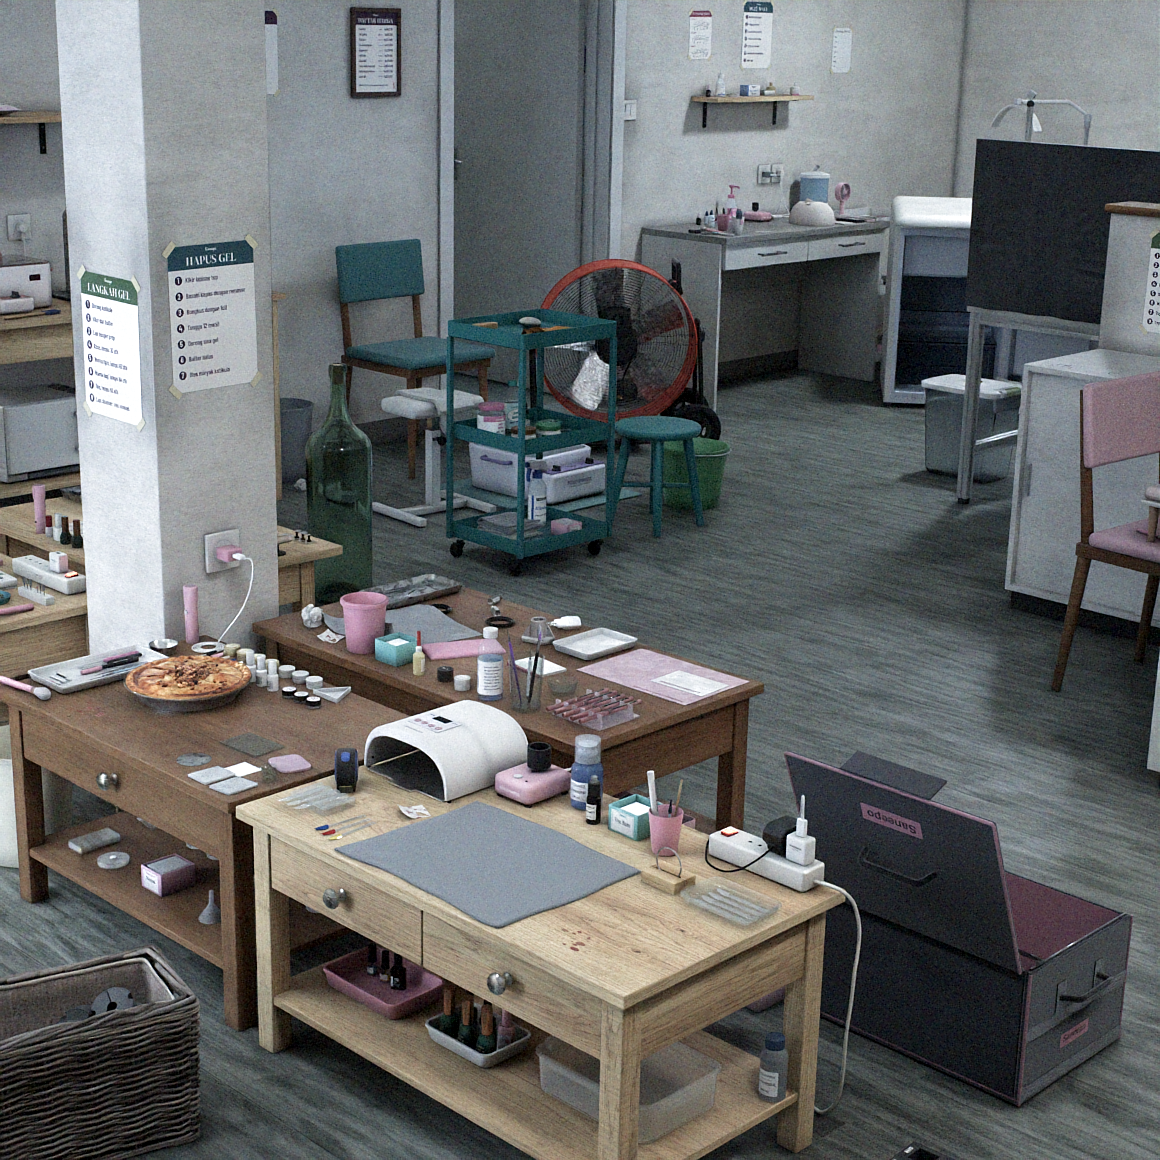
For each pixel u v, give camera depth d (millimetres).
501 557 6447
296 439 7339
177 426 4036
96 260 4036
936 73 10213
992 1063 3297
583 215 8799
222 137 3964
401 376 7387
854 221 9243
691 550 6578
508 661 4046
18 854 3931
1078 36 9861
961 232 8696
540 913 2934
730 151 9194
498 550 6528
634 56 8609
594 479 7209
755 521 6964
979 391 7170
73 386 6963
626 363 8042
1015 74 10151
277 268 7486
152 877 3714
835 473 7705
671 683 3927
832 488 7464
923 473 7736
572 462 7210
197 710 3727
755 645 5618
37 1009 3153
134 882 3765
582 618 5829
